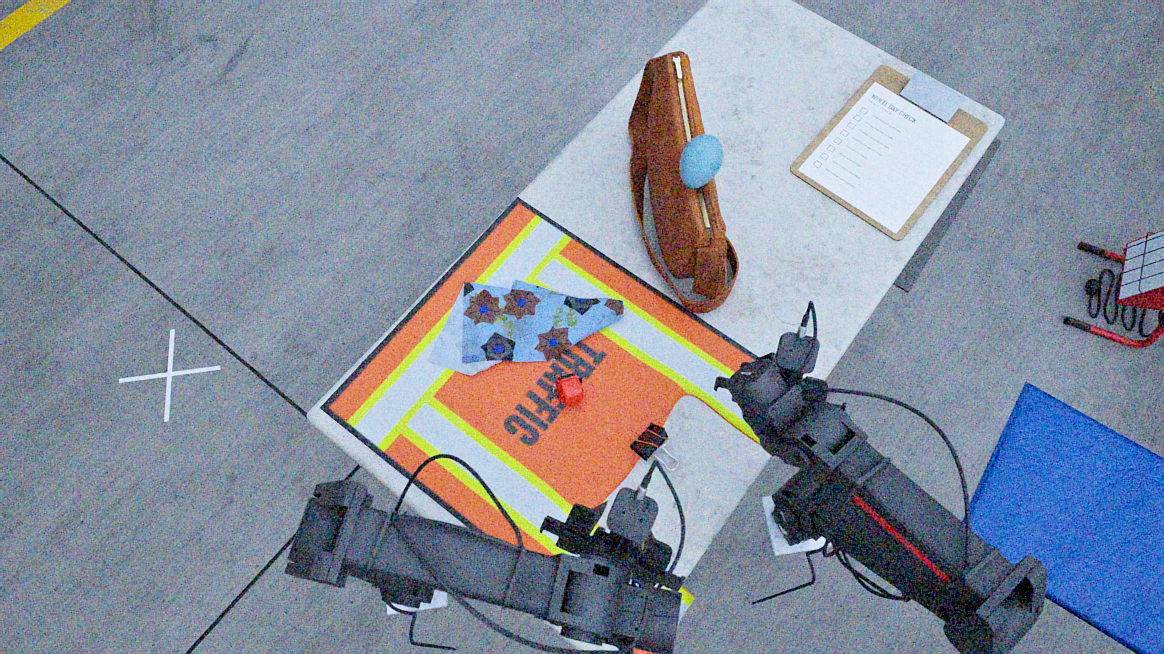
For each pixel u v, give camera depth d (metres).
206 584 1.778
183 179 2.214
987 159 2.268
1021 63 2.422
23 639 1.727
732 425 1.174
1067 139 2.308
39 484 1.864
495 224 1.307
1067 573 1.809
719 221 1.088
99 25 2.438
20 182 2.203
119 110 2.308
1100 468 1.909
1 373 1.975
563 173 1.353
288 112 2.312
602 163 1.362
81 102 2.318
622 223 1.314
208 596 1.768
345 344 2.018
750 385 0.897
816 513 0.965
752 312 1.251
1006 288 2.107
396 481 1.135
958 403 1.974
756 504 1.866
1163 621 1.769
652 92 1.258
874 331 2.051
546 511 1.118
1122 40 2.464
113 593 1.768
